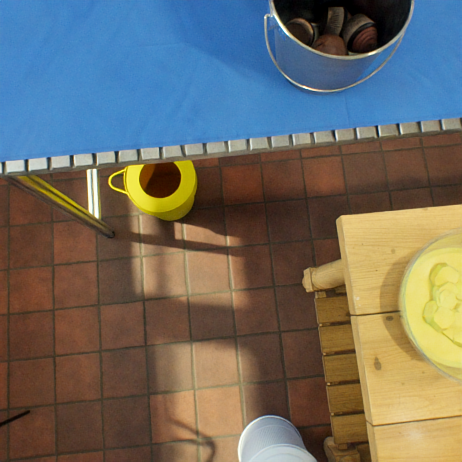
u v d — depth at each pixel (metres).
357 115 0.899
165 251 1.701
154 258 1.695
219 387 1.606
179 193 1.476
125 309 1.656
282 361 1.627
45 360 1.616
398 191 1.762
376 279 0.795
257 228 1.724
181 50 0.923
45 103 0.894
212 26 0.935
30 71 0.908
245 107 0.899
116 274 1.681
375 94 0.909
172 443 1.567
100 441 1.565
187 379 1.610
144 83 0.906
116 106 0.896
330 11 0.871
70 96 0.898
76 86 0.903
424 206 1.752
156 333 1.640
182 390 1.602
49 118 0.888
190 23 0.935
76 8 0.938
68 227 1.714
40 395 1.592
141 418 1.582
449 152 1.798
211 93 0.904
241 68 0.916
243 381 1.611
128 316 1.651
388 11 0.816
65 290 1.667
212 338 1.639
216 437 1.573
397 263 0.801
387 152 1.795
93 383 1.603
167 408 1.589
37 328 1.638
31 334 1.633
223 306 1.663
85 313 1.651
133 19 0.935
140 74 0.910
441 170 1.783
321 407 1.598
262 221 1.730
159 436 1.571
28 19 0.932
